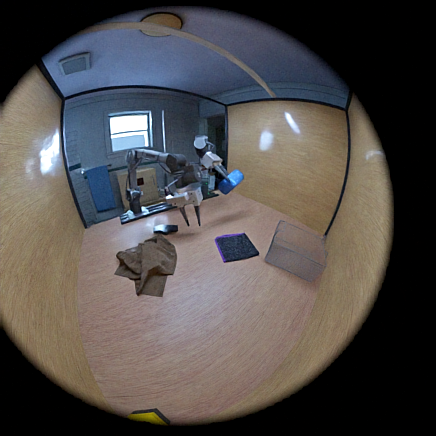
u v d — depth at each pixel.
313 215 0.531
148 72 0.670
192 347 0.189
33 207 0.186
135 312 0.282
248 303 0.287
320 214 0.475
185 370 0.124
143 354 0.162
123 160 1.634
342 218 0.241
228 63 0.468
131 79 0.740
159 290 0.361
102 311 0.262
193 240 0.589
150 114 1.482
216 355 0.158
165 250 0.480
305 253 0.386
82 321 0.203
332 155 0.274
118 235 0.634
